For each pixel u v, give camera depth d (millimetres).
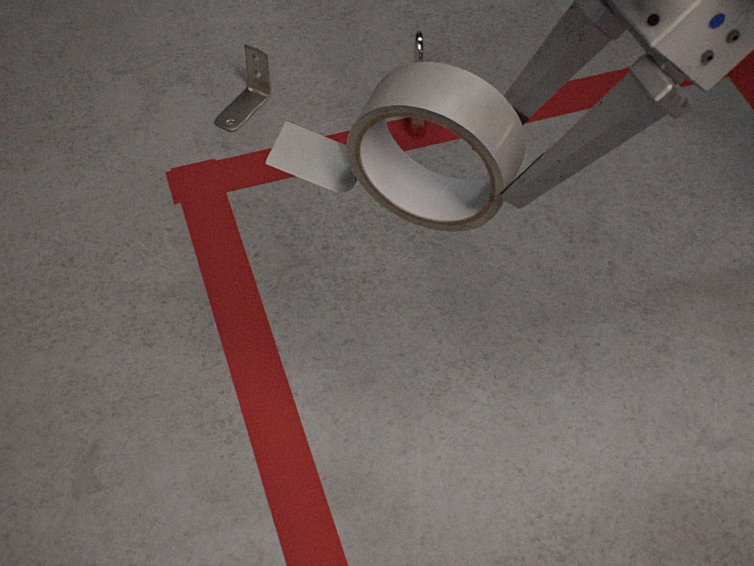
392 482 798
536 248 925
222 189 966
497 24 1094
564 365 856
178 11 1109
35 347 869
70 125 1014
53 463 809
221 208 953
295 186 968
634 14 568
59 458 811
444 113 601
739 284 902
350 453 812
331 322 882
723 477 799
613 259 918
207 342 871
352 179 684
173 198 960
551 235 934
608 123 586
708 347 866
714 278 906
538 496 791
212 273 912
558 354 862
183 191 965
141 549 769
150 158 989
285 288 902
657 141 998
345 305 892
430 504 788
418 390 844
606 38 620
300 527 777
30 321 884
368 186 666
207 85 1045
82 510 786
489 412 832
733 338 870
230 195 963
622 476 800
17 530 778
